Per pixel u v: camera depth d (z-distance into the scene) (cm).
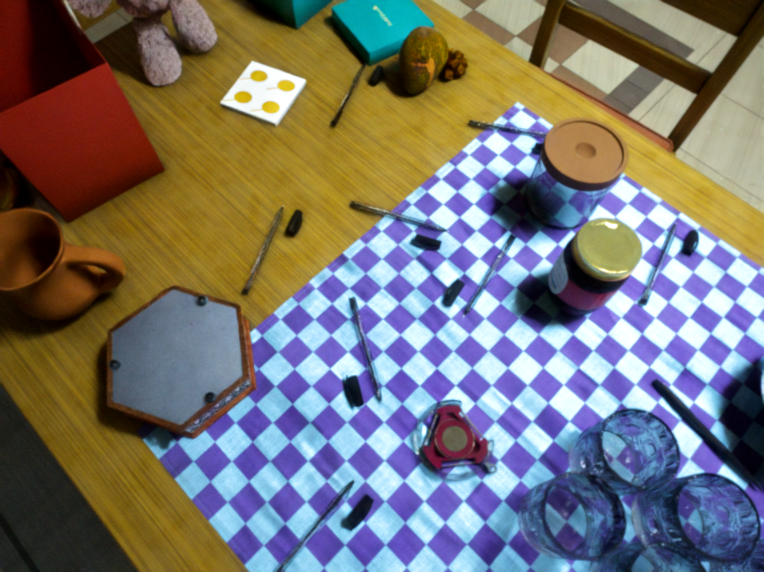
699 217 78.2
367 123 85.6
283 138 84.3
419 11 92.4
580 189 67.3
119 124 70.8
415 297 72.7
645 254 75.5
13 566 126.5
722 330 70.7
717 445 63.4
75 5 73.5
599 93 189.6
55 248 70.2
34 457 136.9
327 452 64.1
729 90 190.2
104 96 66.6
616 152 68.4
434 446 64.1
